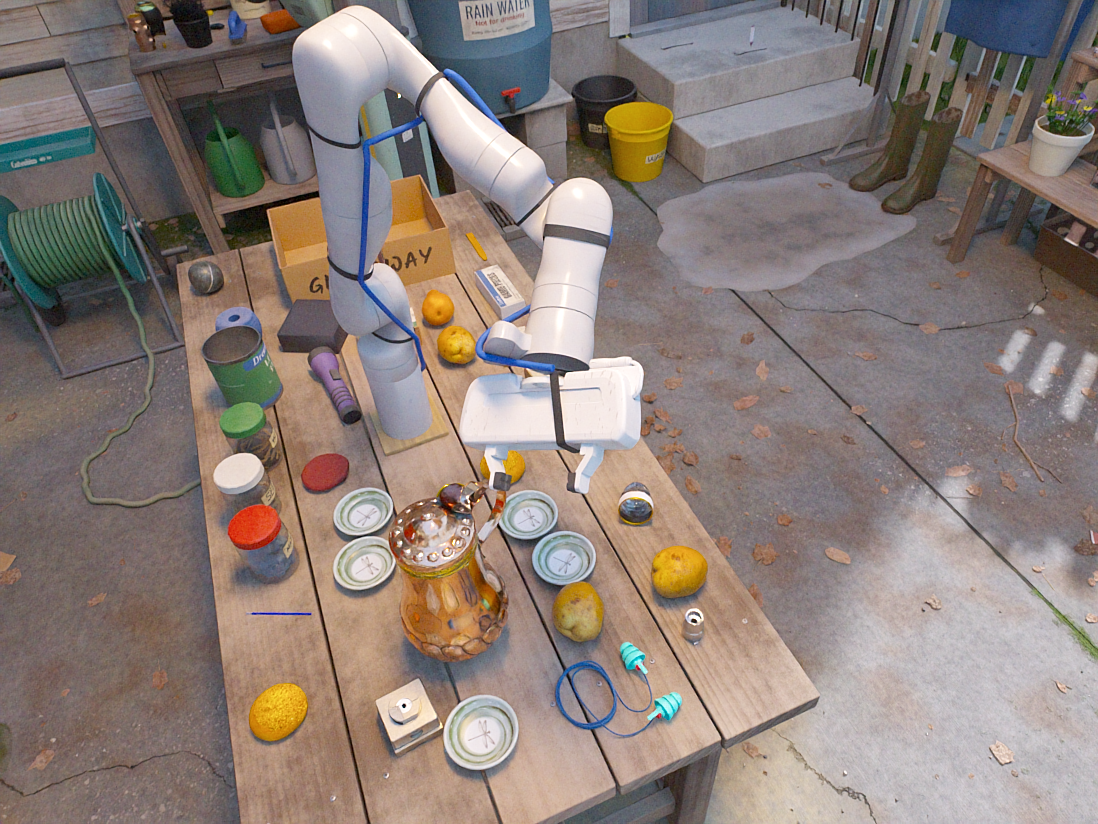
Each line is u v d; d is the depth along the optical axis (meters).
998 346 2.649
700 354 2.706
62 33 2.992
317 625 1.143
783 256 3.087
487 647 1.046
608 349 2.752
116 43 3.084
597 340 2.791
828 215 3.278
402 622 1.043
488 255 1.805
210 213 3.114
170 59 2.707
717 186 3.498
